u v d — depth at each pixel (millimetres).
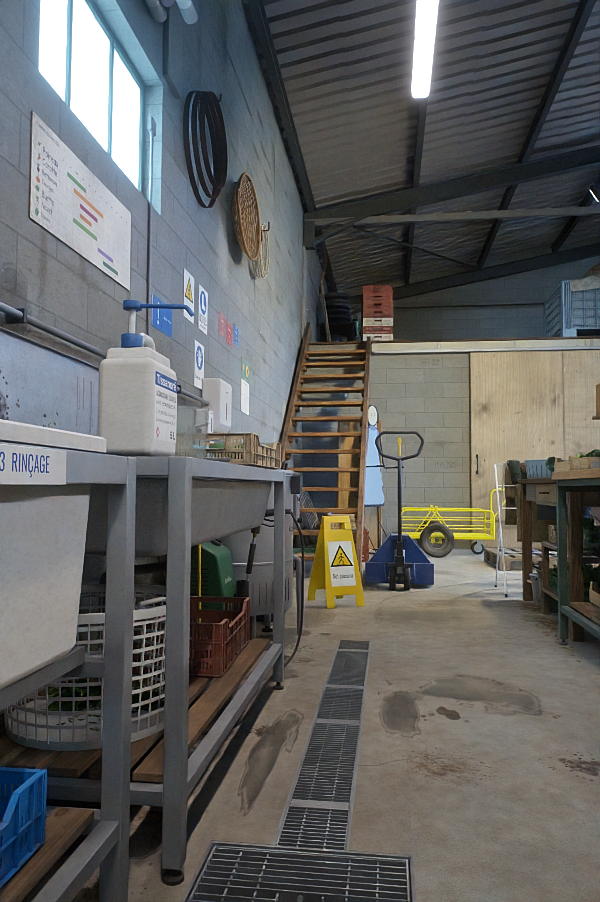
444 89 7191
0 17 2009
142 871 1361
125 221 2947
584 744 2050
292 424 7456
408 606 4415
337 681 2707
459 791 1728
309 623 3847
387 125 7678
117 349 1462
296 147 7422
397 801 1671
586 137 8851
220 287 4643
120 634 1191
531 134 8385
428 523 7631
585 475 2848
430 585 5369
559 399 8517
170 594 1347
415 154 8421
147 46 3234
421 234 11255
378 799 1681
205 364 4258
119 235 2881
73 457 1000
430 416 8808
